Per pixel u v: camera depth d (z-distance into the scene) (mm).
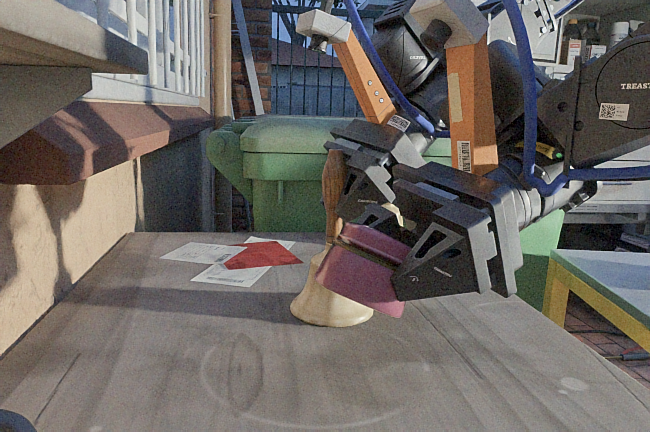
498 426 309
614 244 3111
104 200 647
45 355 377
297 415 314
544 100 305
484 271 273
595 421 317
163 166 1078
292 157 794
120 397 327
